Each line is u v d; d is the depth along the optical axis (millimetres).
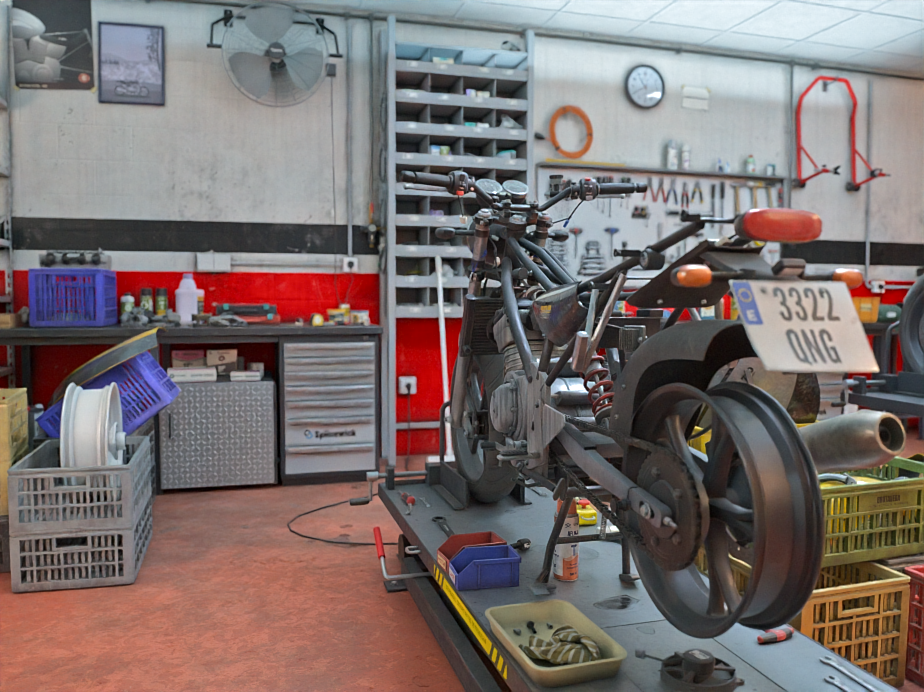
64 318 3867
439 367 5027
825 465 1433
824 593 1882
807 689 1426
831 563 2037
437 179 2258
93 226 4416
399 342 4945
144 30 4421
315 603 2567
